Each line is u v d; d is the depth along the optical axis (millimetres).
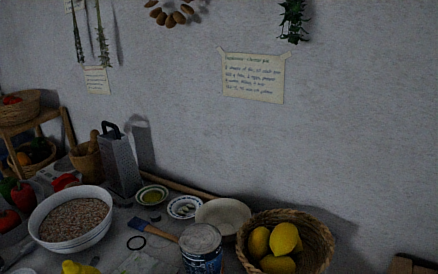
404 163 485
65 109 1075
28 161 1070
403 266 519
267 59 548
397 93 442
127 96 830
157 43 679
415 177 482
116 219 732
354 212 591
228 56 591
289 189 661
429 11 354
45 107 1164
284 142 614
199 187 832
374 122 487
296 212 628
